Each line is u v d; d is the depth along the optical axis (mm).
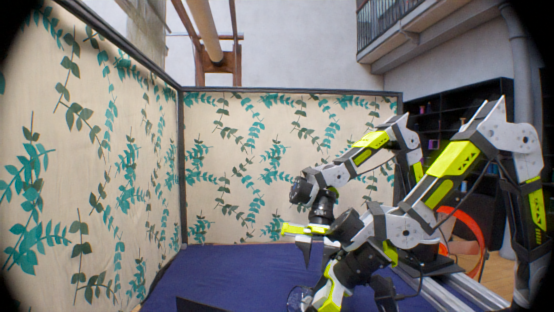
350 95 1043
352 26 5662
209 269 830
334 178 632
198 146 1014
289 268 842
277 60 5578
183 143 974
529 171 354
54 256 334
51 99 335
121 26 5166
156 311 597
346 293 461
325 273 483
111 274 497
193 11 1981
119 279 544
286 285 736
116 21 5141
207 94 994
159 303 631
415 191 445
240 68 3552
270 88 978
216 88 966
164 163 860
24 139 278
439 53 3972
